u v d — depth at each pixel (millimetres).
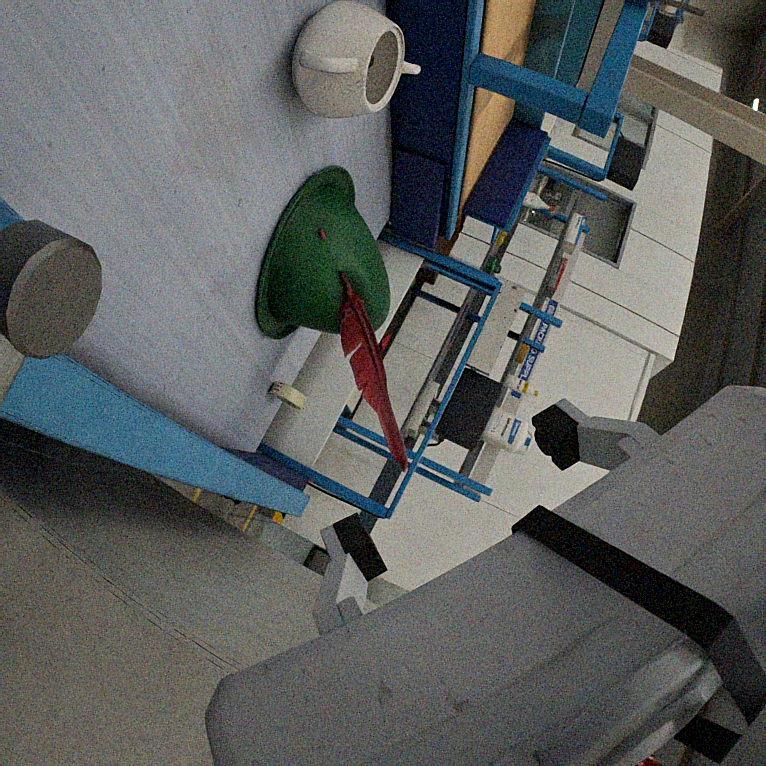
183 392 544
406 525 4316
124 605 247
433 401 2704
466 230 5091
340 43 394
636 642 100
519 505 4330
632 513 126
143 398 474
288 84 451
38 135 236
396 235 1000
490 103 765
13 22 197
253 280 586
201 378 570
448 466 4454
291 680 118
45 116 234
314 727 105
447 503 4360
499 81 577
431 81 634
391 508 853
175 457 353
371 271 638
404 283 984
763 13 11656
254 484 548
